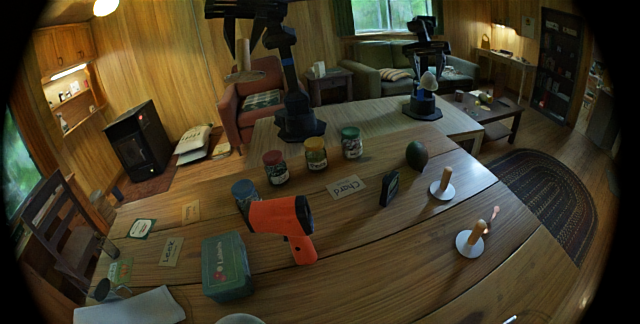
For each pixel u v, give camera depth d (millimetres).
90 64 1590
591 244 541
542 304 179
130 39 1764
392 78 2103
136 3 1528
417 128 733
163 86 2275
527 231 314
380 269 360
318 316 307
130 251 442
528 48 2071
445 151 603
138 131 1830
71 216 707
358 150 614
